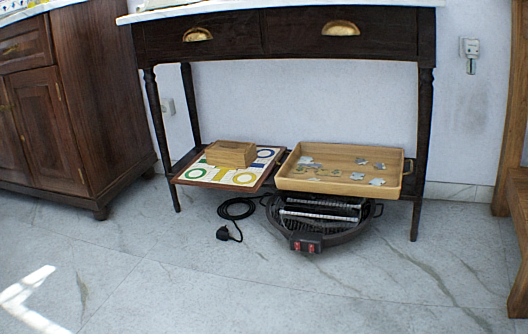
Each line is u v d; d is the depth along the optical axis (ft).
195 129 5.372
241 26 3.611
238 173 4.589
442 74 4.099
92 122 4.682
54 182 4.931
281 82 4.849
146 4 3.785
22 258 4.349
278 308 3.486
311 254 4.138
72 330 3.287
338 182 4.210
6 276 4.010
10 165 5.282
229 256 4.238
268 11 3.456
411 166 4.047
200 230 4.721
